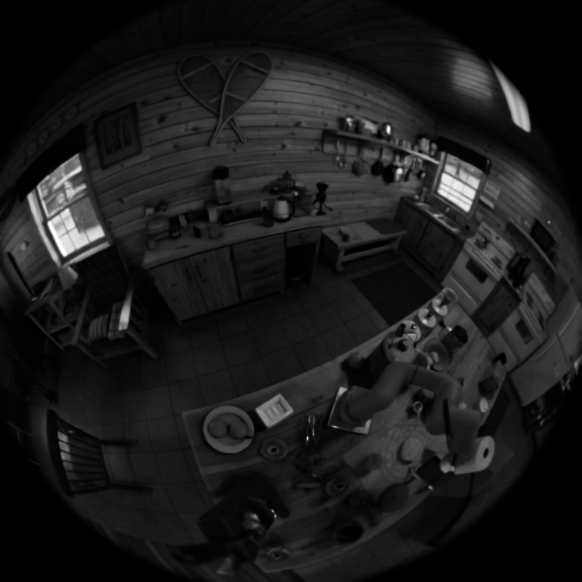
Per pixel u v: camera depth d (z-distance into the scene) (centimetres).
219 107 110.0
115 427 103.7
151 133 100.9
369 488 39.3
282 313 209.2
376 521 24.9
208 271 160.2
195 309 183.4
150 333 183.3
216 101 104.7
